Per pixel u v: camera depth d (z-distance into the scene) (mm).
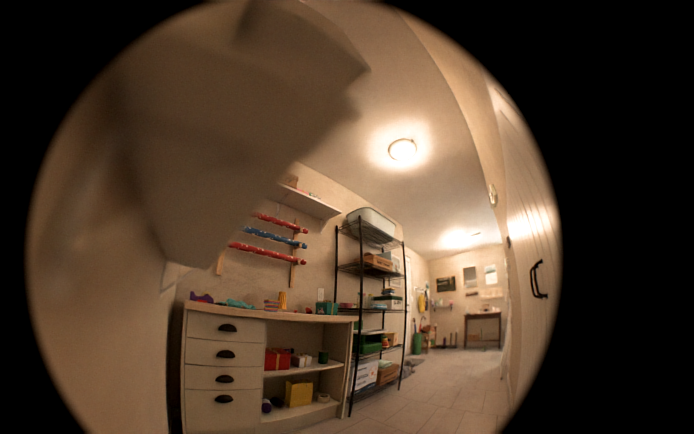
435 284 4258
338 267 1850
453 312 3621
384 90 935
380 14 422
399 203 2347
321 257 1790
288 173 143
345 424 1083
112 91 51
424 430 805
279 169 139
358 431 968
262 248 1484
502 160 501
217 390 798
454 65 372
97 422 72
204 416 718
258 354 964
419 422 924
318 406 1156
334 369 1380
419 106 966
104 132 65
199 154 115
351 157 1712
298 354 1288
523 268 563
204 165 133
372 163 1738
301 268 1646
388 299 1833
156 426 334
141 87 57
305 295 1616
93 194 75
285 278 1544
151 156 115
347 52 212
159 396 464
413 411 1111
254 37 192
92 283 98
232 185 162
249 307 1056
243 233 1420
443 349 3287
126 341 188
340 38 240
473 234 2675
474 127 747
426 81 748
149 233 260
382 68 772
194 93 71
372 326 2038
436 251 3864
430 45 427
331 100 77
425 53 559
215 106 82
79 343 75
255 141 111
